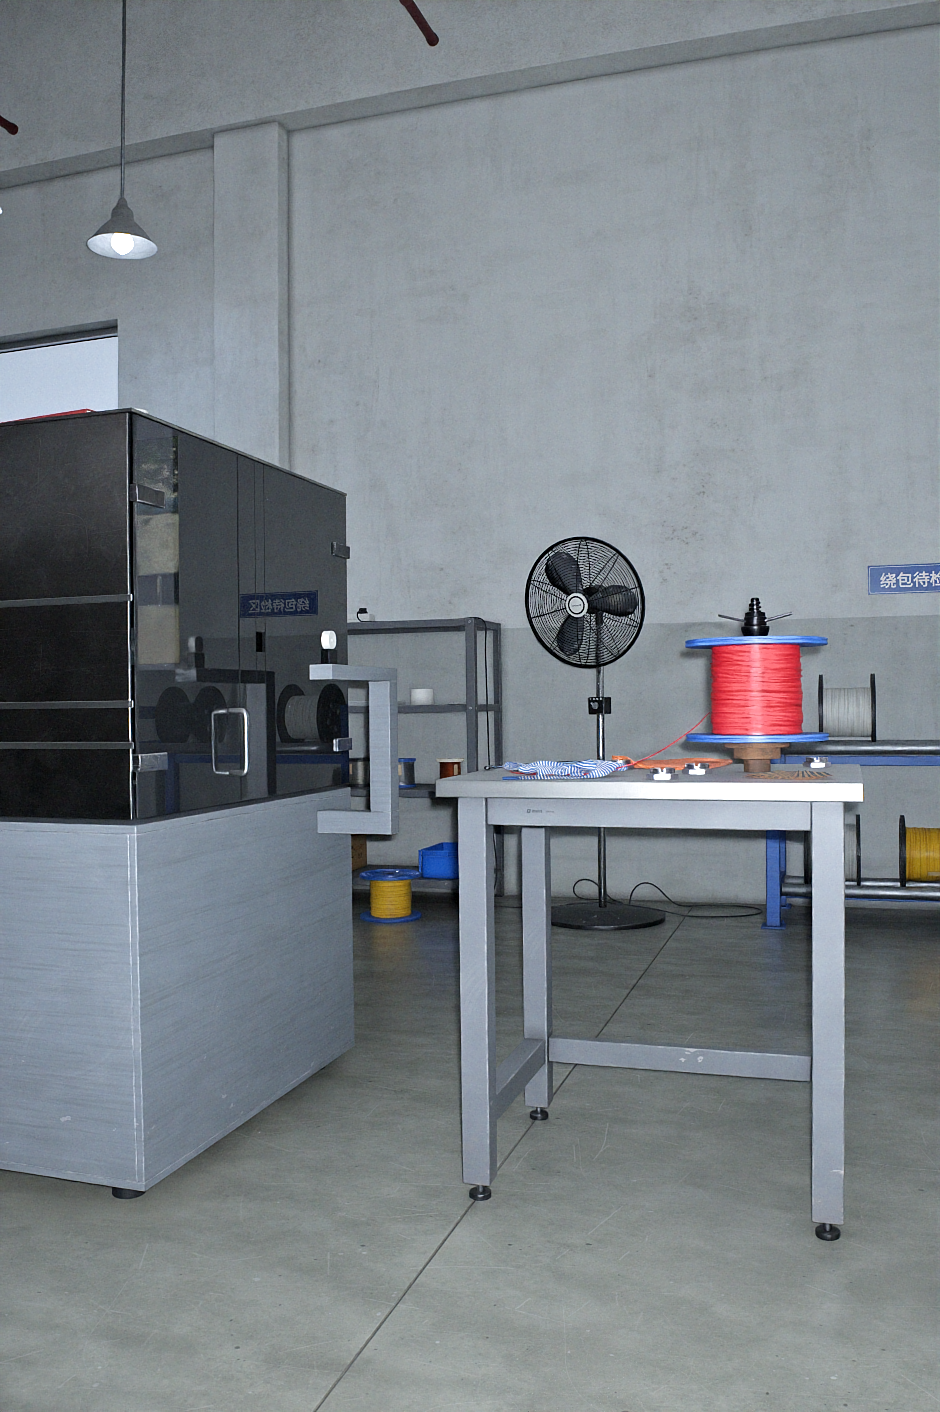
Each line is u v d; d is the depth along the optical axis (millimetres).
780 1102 2482
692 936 4261
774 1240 1838
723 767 2231
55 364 6162
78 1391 1437
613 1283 1712
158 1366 1497
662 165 5007
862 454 4762
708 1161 2169
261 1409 1402
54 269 5990
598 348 5102
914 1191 2007
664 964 3817
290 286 5565
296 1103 2524
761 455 4889
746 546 4911
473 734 4851
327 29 5303
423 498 5360
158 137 5587
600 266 5096
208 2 5499
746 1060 2275
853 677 4780
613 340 5081
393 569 5408
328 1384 1457
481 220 5265
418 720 5374
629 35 4866
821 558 4817
